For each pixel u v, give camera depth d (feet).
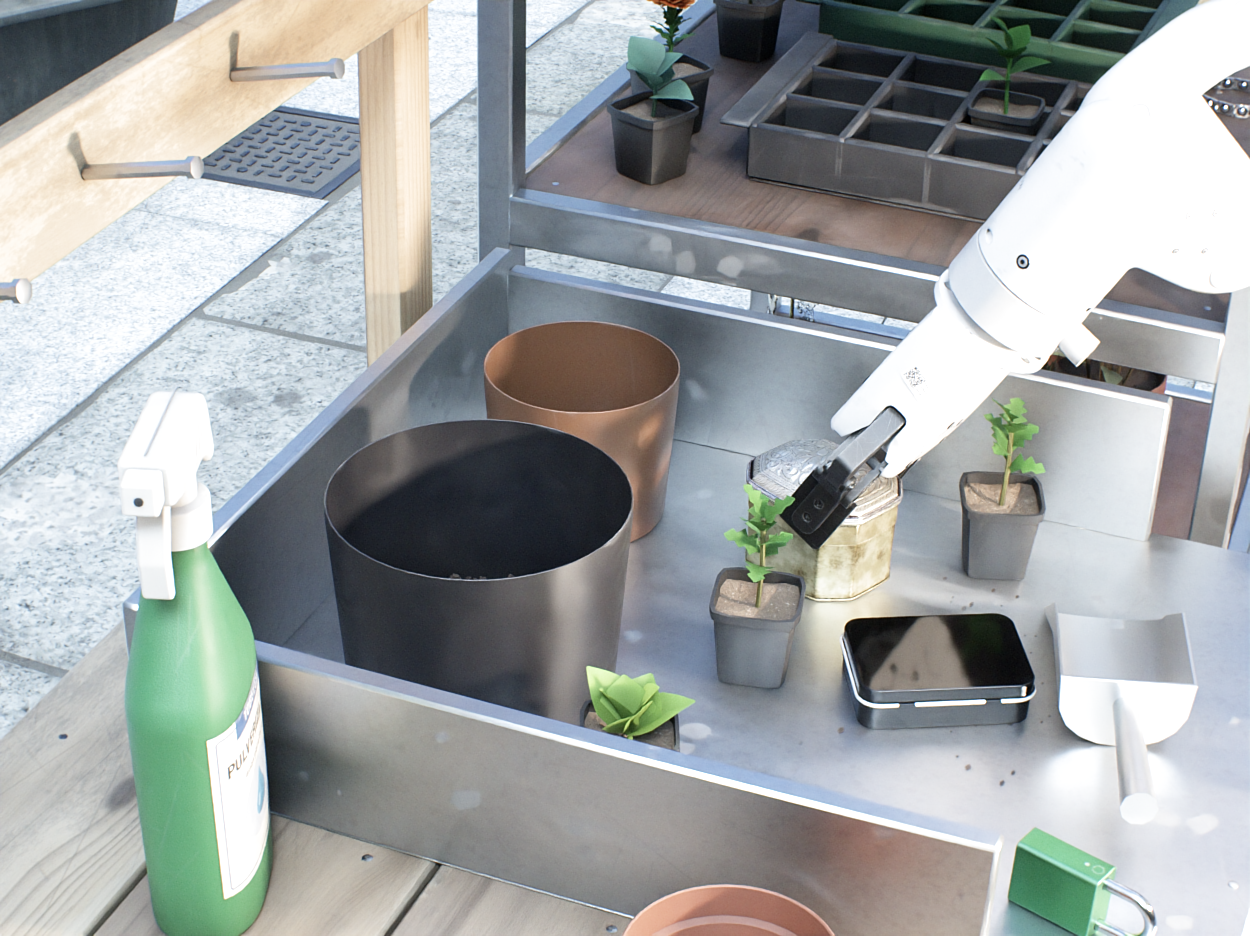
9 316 11.463
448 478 4.159
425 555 4.213
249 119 3.760
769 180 5.062
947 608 4.317
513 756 3.475
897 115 5.082
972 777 3.870
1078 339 3.927
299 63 3.614
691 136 5.063
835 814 3.289
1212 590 4.385
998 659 4.024
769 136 5.001
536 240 4.971
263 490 3.963
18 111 11.926
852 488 4.109
